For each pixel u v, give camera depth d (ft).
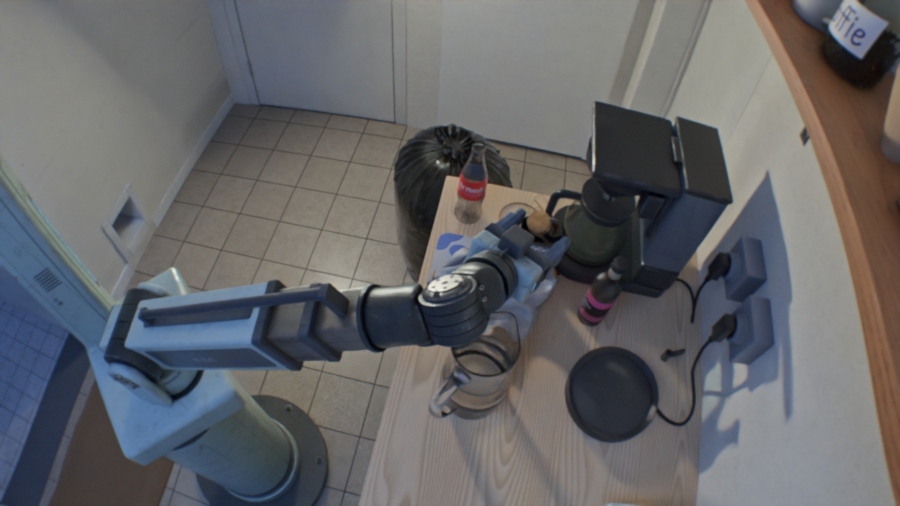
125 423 2.841
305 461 5.337
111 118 5.543
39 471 5.024
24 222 2.106
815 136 1.197
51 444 5.249
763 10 1.545
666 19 5.199
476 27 6.443
